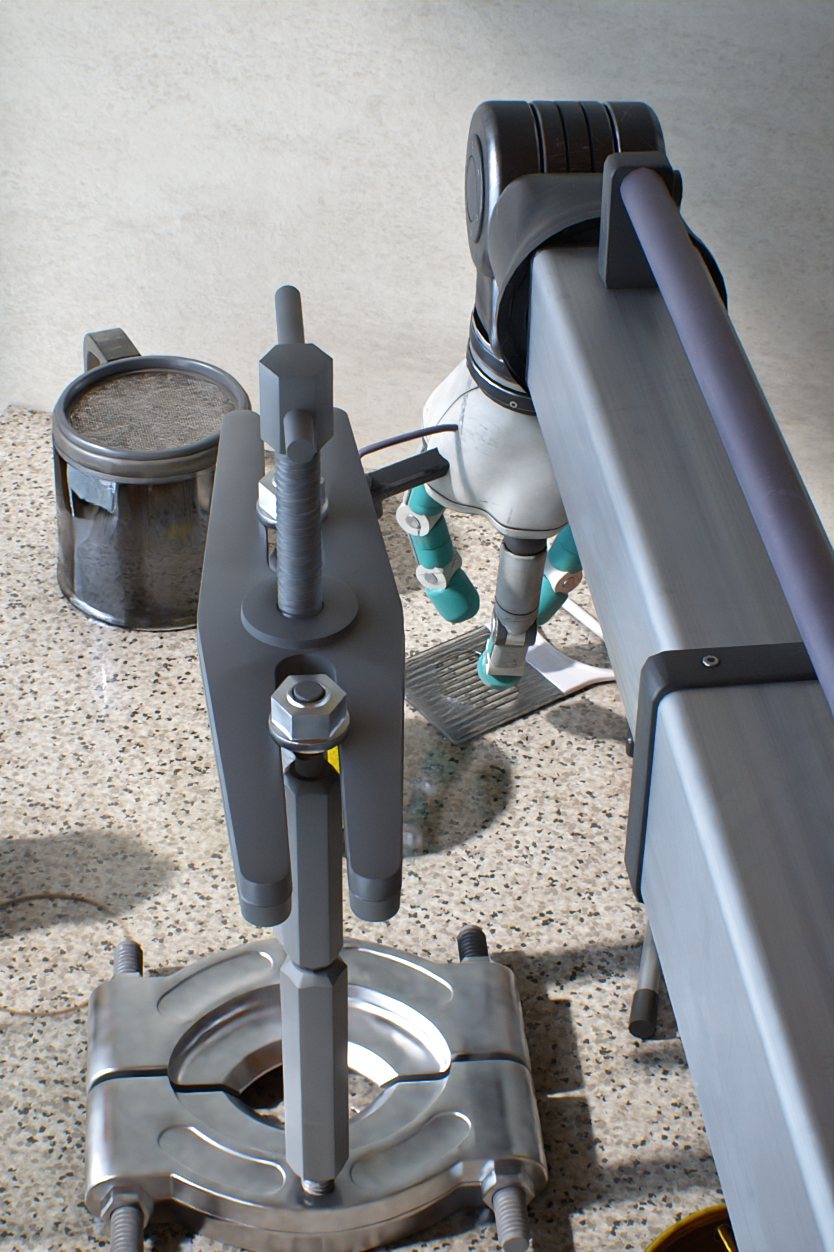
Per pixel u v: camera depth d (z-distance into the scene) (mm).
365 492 865
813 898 573
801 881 578
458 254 1233
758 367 1218
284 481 769
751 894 574
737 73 1130
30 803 1099
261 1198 881
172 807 1099
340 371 1296
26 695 1162
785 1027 539
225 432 896
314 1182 880
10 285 1327
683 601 681
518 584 1049
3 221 1304
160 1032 948
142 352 1327
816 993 548
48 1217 908
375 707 768
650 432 752
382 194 1226
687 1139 943
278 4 1181
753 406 679
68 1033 985
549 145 918
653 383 775
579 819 1095
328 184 1232
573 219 847
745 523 713
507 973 981
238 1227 889
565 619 1215
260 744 752
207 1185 886
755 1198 556
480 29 1157
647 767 652
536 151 917
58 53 1233
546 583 1138
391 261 1247
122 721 1147
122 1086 924
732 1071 574
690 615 676
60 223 1294
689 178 1170
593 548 766
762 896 573
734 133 1149
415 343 1271
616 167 798
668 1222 910
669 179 802
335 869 789
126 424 1183
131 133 1248
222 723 760
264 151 1231
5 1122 946
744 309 1202
